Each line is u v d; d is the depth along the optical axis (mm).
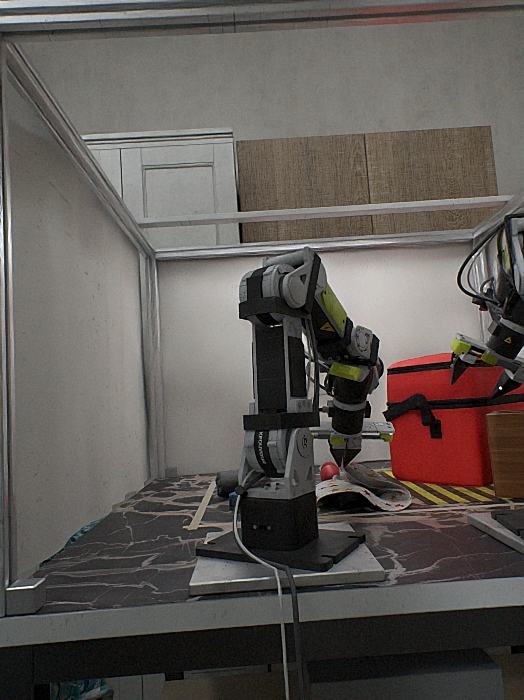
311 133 2304
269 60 2336
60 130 795
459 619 530
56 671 518
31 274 737
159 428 1446
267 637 525
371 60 2344
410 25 2365
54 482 746
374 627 528
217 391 1509
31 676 518
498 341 879
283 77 2329
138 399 1309
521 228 682
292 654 524
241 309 662
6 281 567
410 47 2354
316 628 527
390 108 2322
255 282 650
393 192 1947
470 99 2333
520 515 682
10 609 516
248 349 1519
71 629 513
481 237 1518
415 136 1971
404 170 1956
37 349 734
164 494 1165
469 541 655
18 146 731
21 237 719
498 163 2304
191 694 1285
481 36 2365
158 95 2310
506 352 875
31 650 520
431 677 748
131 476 1242
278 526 595
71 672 519
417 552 624
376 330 1533
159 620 515
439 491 981
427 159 1962
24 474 677
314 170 1950
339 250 1551
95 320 1010
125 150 1723
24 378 696
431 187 1951
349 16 605
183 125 2297
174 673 1359
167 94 2311
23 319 706
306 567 548
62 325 823
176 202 1718
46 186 803
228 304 1533
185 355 1510
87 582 599
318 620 527
